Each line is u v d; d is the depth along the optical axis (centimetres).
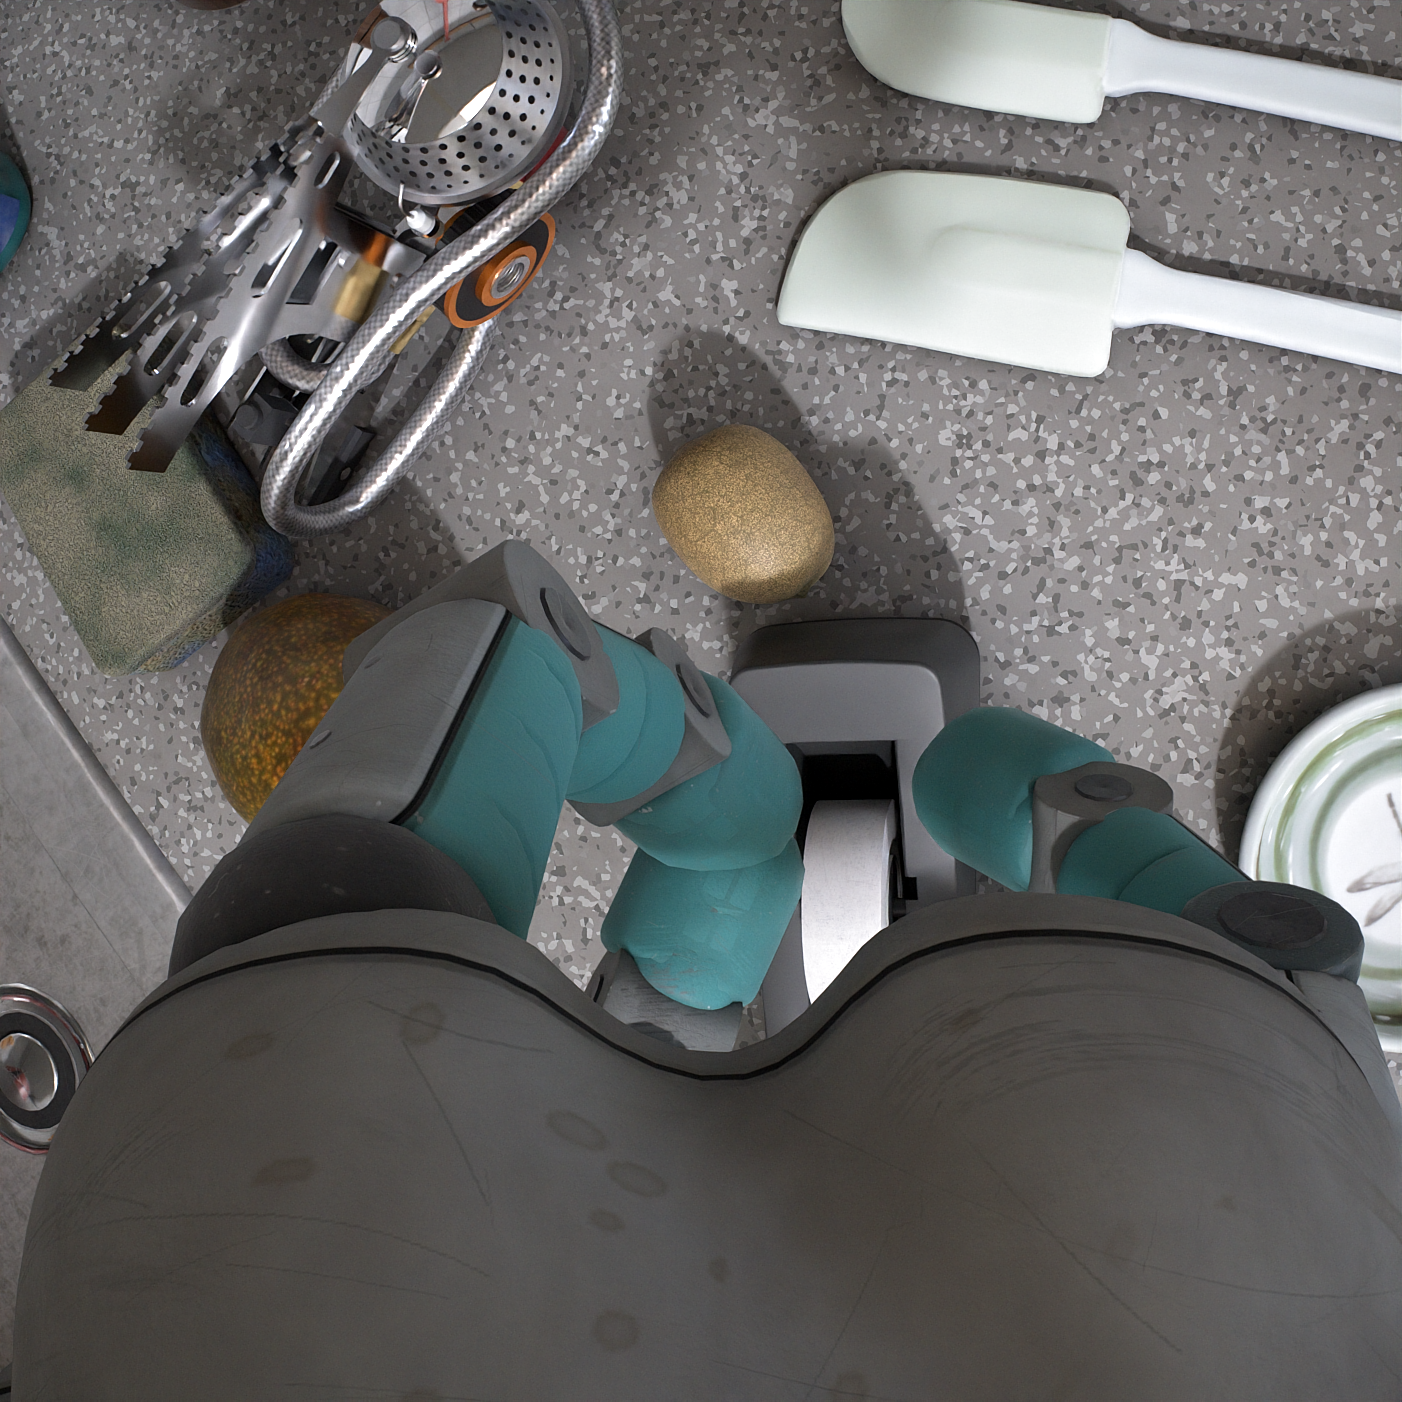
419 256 39.4
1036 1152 6.9
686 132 40.7
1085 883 19.0
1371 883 36.7
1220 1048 7.3
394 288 39.2
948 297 38.4
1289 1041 7.6
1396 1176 7.6
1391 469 36.6
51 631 47.3
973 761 21.6
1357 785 36.6
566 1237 6.8
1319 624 37.4
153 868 46.5
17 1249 71.0
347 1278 6.5
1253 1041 7.4
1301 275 36.8
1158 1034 7.3
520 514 42.8
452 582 15.2
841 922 34.8
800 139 39.9
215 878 9.6
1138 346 38.0
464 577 15.1
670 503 37.2
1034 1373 6.6
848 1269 7.1
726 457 36.6
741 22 40.0
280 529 39.4
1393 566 36.8
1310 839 36.9
